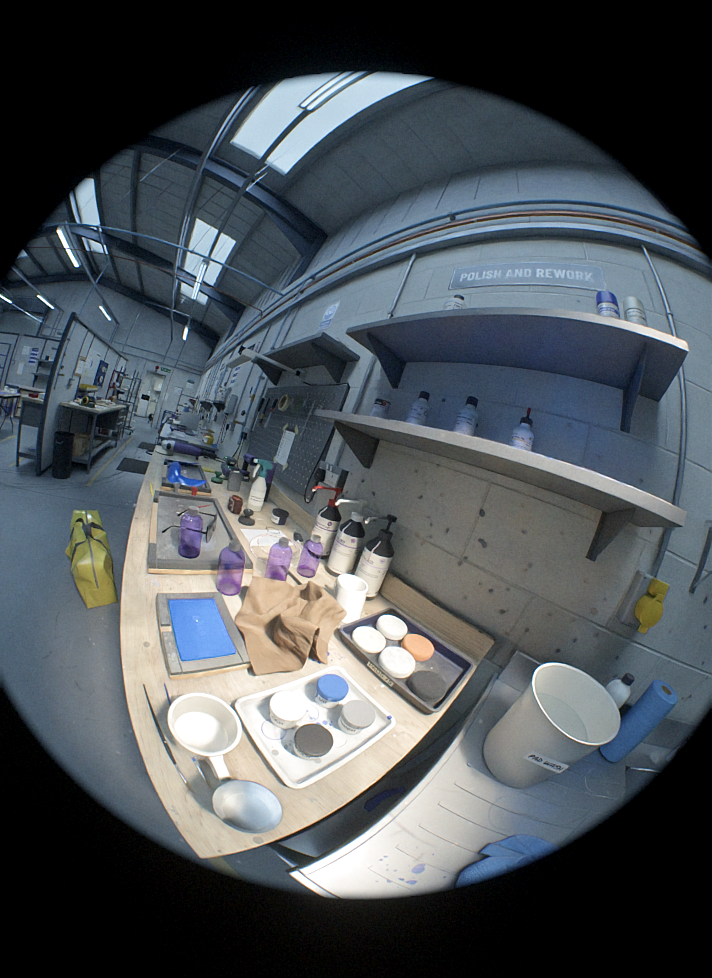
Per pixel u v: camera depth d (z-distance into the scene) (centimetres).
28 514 68.7
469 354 60.8
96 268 228.2
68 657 34.0
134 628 25.0
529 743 15.3
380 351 75.1
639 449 31.7
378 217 144.2
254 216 191.0
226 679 26.8
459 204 69.7
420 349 69.6
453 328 51.4
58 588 58.3
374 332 68.1
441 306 75.2
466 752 22.1
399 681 38.3
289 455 126.5
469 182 74.9
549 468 31.4
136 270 294.9
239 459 182.3
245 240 236.4
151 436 548.2
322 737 19.8
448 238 68.8
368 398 94.5
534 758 12.8
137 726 10.6
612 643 28.3
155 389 851.0
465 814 9.1
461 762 20.0
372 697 33.1
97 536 97.4
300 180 126.0
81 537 83.5
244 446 187.8
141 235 73.1
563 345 36.1
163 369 636.5
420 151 67.4
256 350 227.1
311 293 149.6
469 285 66.8
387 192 133.6
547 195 33.2
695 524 17.8
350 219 187.8
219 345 649.2
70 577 72.6
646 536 28.6
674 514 15.1
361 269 110.9
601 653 29.4
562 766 9.0
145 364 579.3
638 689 16.8
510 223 51.6
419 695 33.6
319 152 77.7
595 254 30.3
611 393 36.8
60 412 135.9
